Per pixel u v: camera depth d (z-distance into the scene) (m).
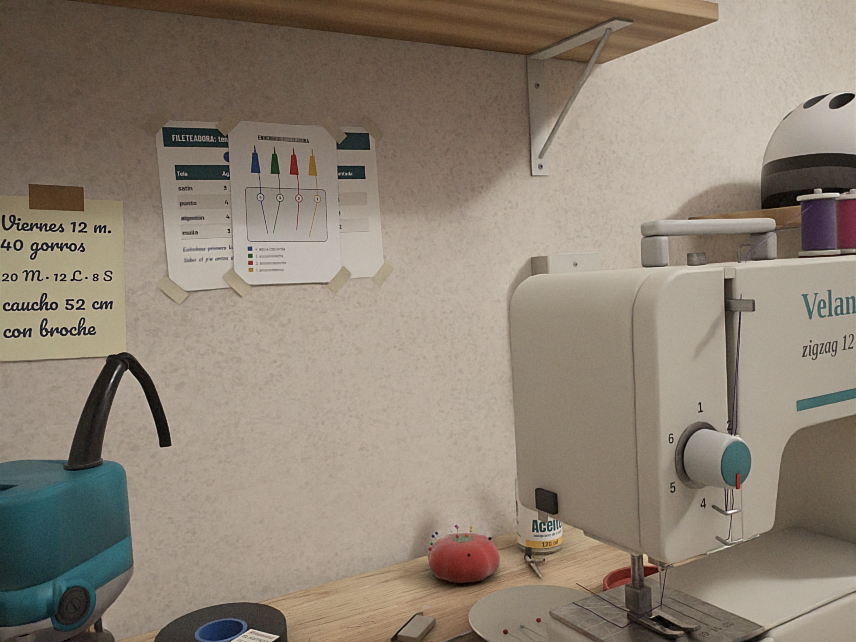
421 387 0.791
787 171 0.886
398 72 0.767
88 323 0.627
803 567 0.487
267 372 0.707
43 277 0.609
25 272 0.602
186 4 0.632
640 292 0.361
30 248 0.604
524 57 0.845
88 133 0.624
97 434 0.377
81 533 0.344
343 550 0.751
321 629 0.626
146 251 0.650
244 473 0.699
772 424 0.395
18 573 0.317
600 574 0.706
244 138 0.687
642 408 0.360
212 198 0.675
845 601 0.450
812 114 0.879
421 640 0.598
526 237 0.854
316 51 0.722
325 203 0.728
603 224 0.912
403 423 0.782
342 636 0.612
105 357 0.636
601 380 0.383
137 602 0.654
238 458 0.695
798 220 0.850
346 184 0.740
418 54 0.778
